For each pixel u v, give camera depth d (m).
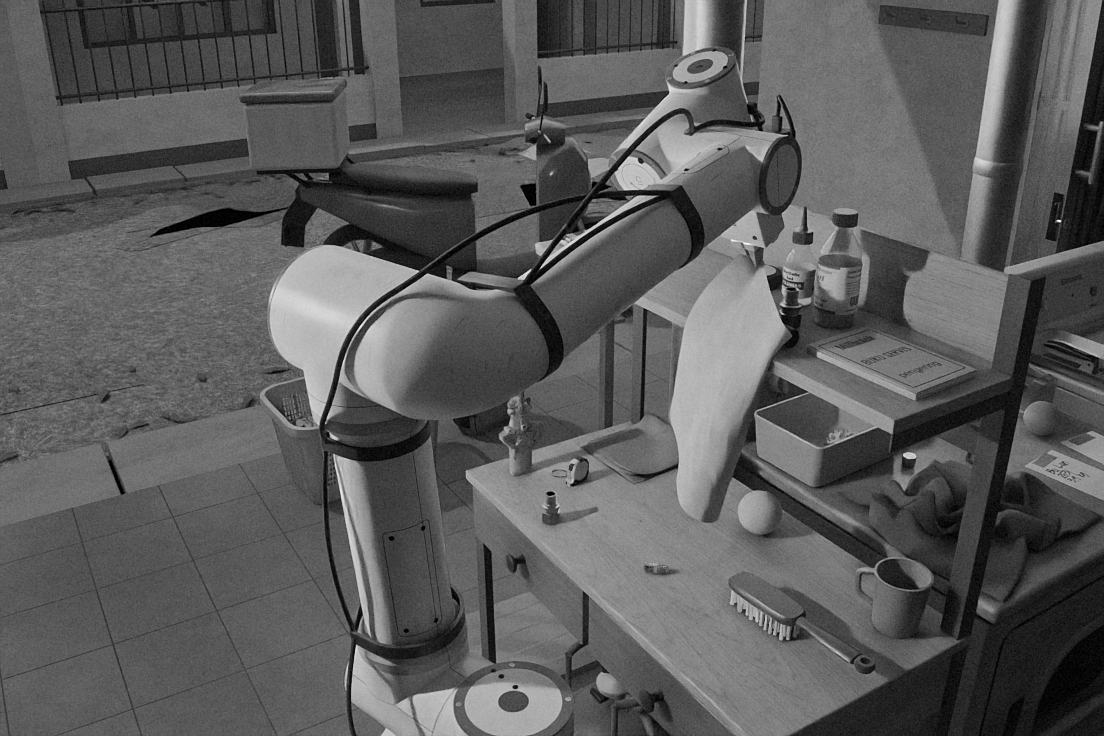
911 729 1.649
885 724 1.293
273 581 3.045
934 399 1.098
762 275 1.258
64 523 3.342
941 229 3.733
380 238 5.180
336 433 0.855
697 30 1.566
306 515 3.387
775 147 0.952
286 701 2.568
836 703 1.208
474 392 0.762
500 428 3.961
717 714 1.210
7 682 2.621
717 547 1.518
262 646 2.767
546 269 0.790
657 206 0.883
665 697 1.315
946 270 1.218
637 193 0.851
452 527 3.316
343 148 4.984
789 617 1.300
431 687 0.983
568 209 5.043
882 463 1.846
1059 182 2.564
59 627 2.837
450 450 3.800
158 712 2.527
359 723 2.497
